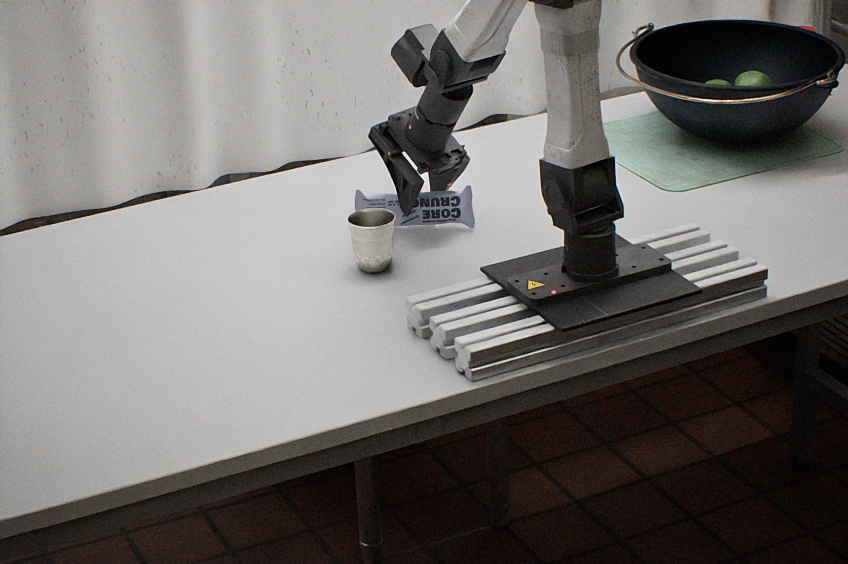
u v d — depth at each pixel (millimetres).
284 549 3259
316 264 2424
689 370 3791
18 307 2346
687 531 3251
